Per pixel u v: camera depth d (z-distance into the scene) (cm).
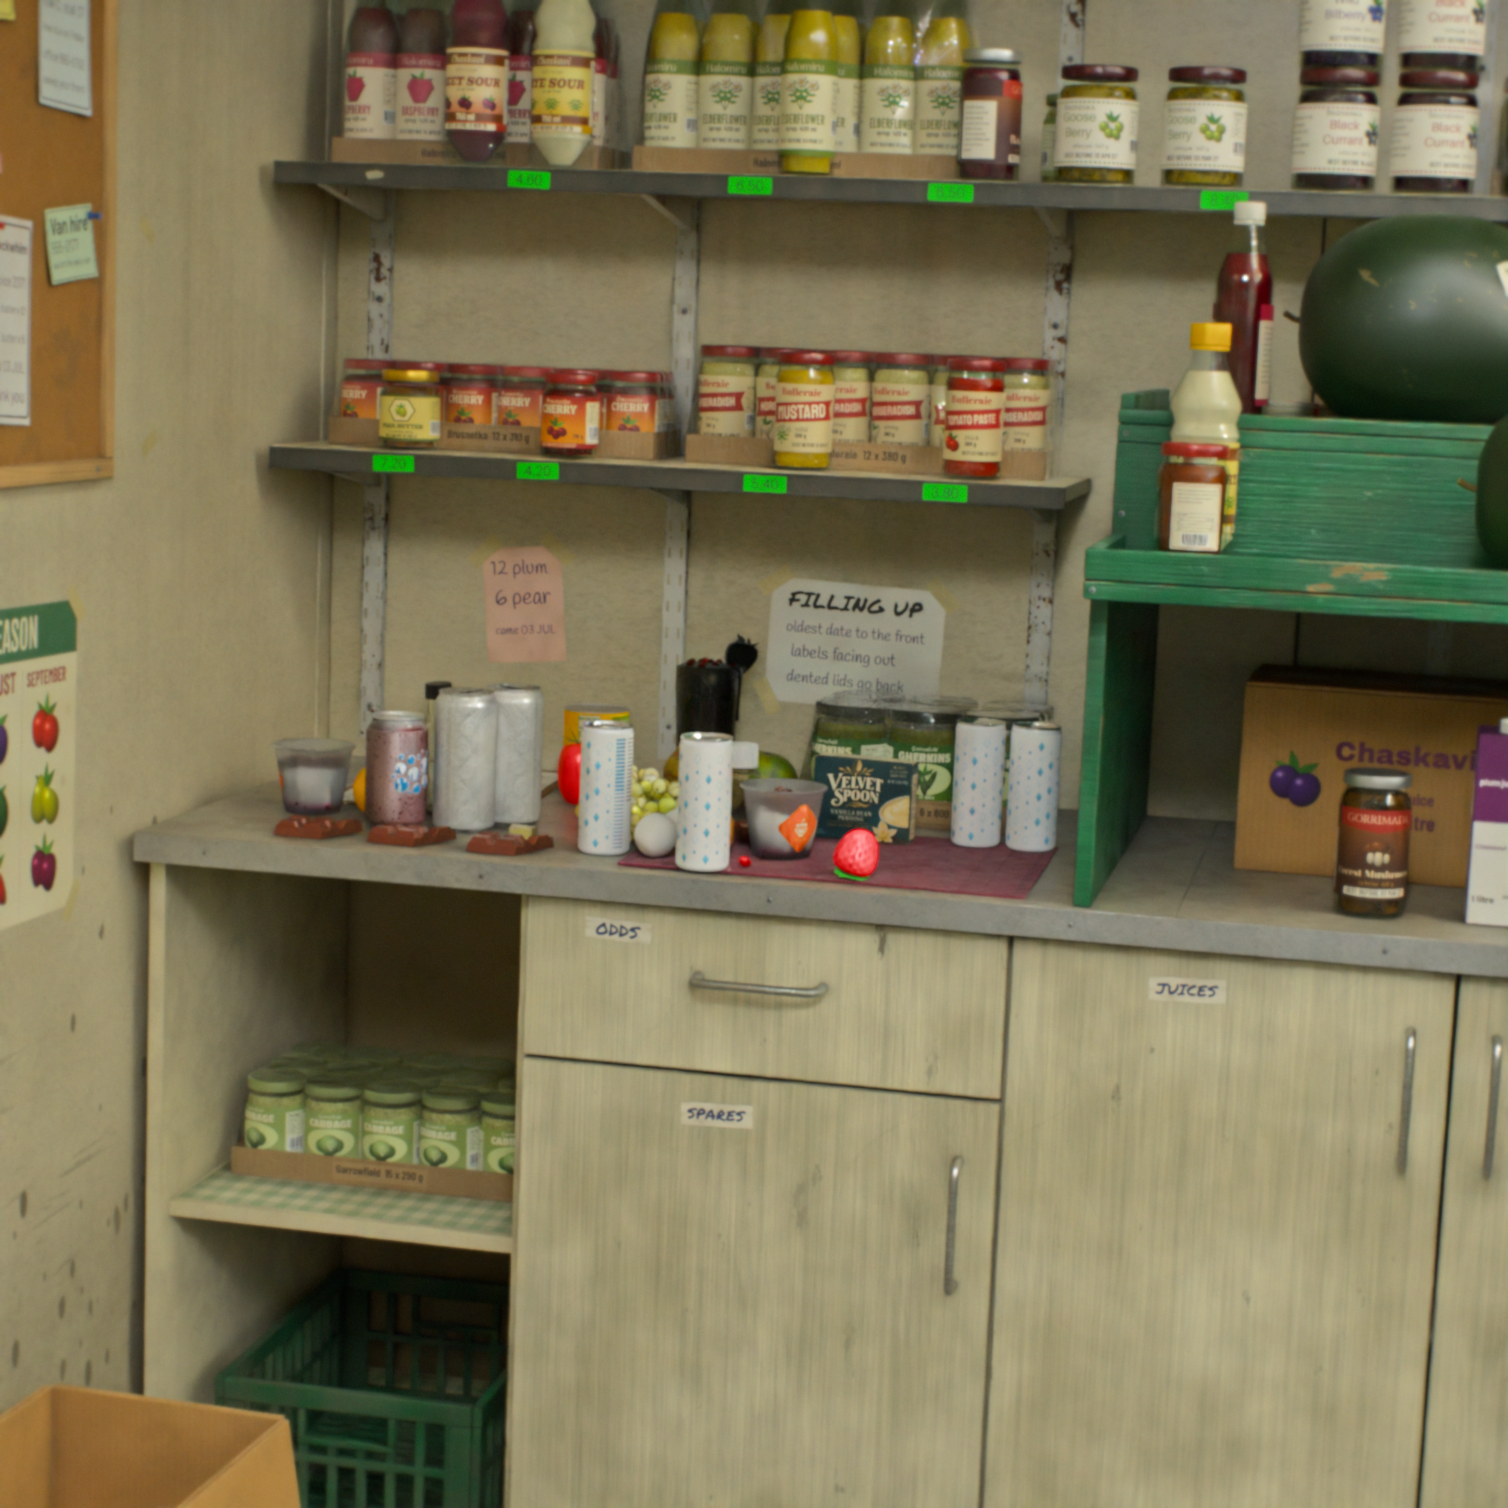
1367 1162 287.5
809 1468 304.5
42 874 293.6
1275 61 332.9
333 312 360.6
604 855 306.7
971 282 343.6
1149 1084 291.3
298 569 355.4
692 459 337.0
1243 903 294.8
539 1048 304.9
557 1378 309.3
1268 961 287.1
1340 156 309.1
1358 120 308.8
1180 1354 294.2
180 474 319.6
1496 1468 288.7
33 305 280.9
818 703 335.1
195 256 319.4
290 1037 353.0
